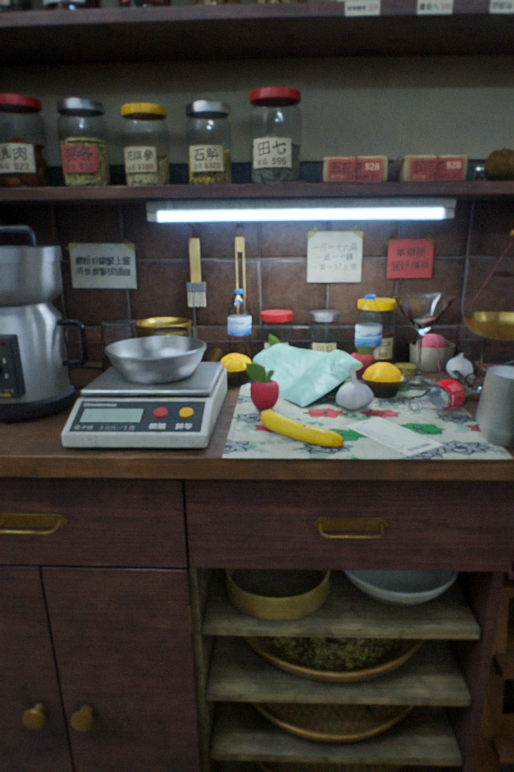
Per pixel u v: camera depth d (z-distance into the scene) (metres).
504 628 1.017
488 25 0.889
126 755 0.919
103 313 1.230
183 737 0.901
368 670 0.898
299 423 0.761
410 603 0.884
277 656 0.980
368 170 0.973
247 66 1.069
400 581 0.968
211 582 0.976
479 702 0.881
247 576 0.992
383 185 0.922
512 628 1.237
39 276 0.812
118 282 1.203
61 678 0.873
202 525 0.777
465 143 1.096
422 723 1.002
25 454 0.734
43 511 0.780
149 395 0.807
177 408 0.771
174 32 0.911
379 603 0.916
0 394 0.815
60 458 0.729
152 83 1.085
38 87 1.095
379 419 0.849
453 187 0.918
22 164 0.997
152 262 1.192
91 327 1.244
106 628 0.839
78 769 0.934
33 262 0.795
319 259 1.171
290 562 0.790
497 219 1.137
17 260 0.778
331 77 1.070
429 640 1.019
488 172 0.949
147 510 0.773
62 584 0.817
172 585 0.810
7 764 0.938
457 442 0.756
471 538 0.767
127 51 1.004
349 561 0.786
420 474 0.716
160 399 0.788
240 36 0.934
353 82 1.071
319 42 0.969
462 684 0.918
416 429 0.807
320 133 1.101
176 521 0.777
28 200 0.953
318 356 1.037
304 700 0.905
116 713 0.891
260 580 0.980
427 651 0.992
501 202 1.127
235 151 1.118
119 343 0.895
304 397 0.915
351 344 1.212
